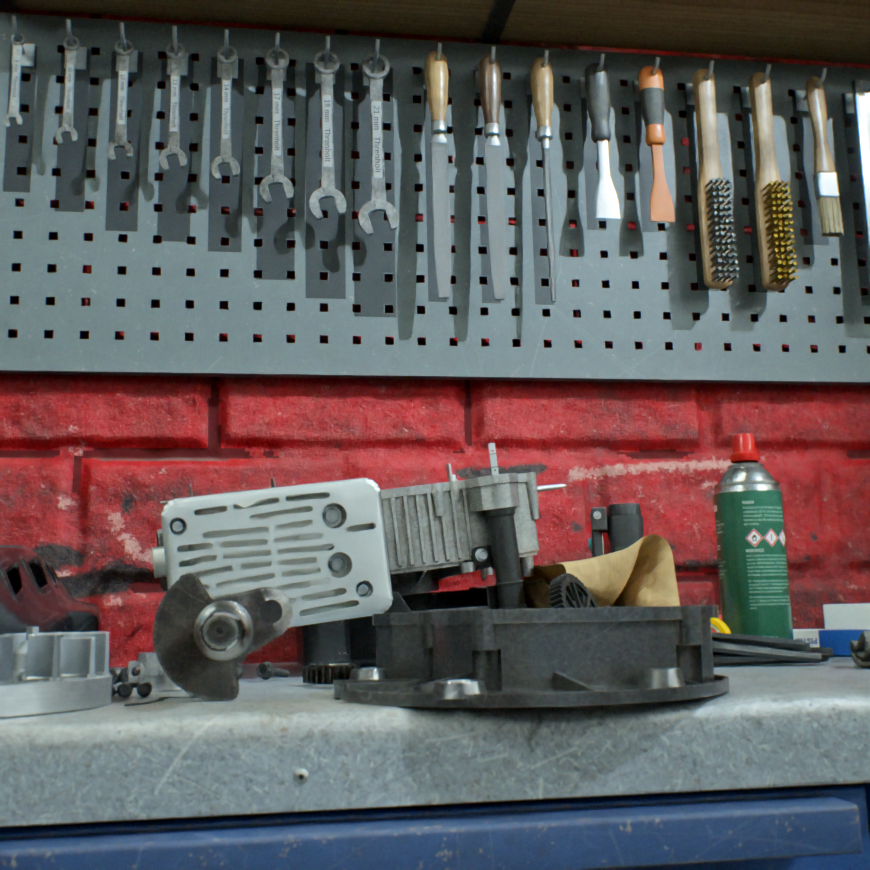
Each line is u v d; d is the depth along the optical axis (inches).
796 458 54.10
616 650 24.06
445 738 21.91
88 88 50.33
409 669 27.81
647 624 24.24
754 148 55.42
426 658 27.52
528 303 51.88
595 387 52.70
